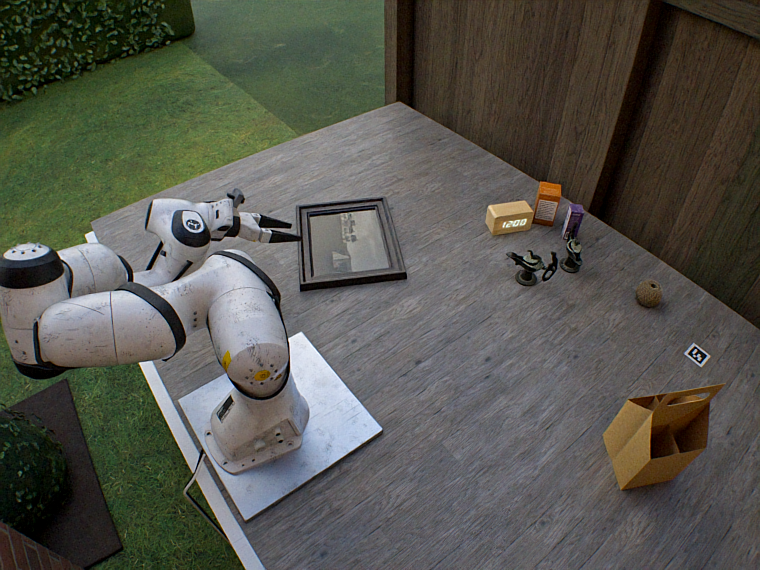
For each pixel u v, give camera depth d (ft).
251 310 2.339
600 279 4.264
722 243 4.277
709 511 2.769
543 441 3.205
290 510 2.910
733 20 3.189
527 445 3.190
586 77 4.777
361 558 2.705
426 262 4.439
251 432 2.957
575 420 3.306
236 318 2.299
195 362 3.695
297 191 5.230
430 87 6.918
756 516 2.702
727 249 4.257
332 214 4.915
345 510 2.911
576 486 2.970
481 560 2.678
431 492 2.985
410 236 4.691
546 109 5.410
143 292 2.231
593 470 3.040
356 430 3.252
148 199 5.202
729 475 2.927
